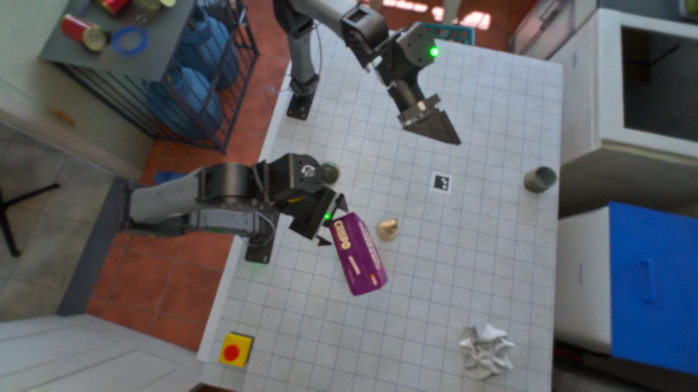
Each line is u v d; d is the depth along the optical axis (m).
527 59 1.132
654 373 1.325
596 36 1.131
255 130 2.027
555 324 1.159
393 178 1.002
